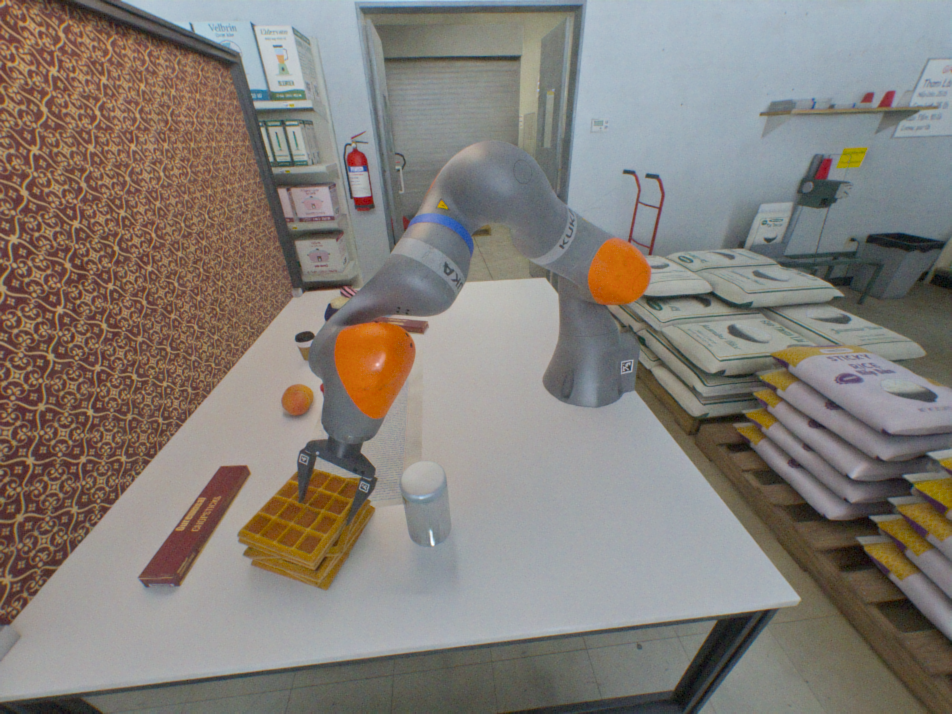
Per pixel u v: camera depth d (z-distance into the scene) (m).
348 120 2.645
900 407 1.164
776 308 2.161
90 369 0.782
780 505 1.489
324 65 2.478
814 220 3.373
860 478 1.258
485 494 0.807
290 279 1.840
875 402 1.205
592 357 1.003
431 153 6.725
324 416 0.600
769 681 1.103
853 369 1.346
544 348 1.346
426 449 0.928
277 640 0.582
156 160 1.010
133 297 0.903
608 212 3.154
